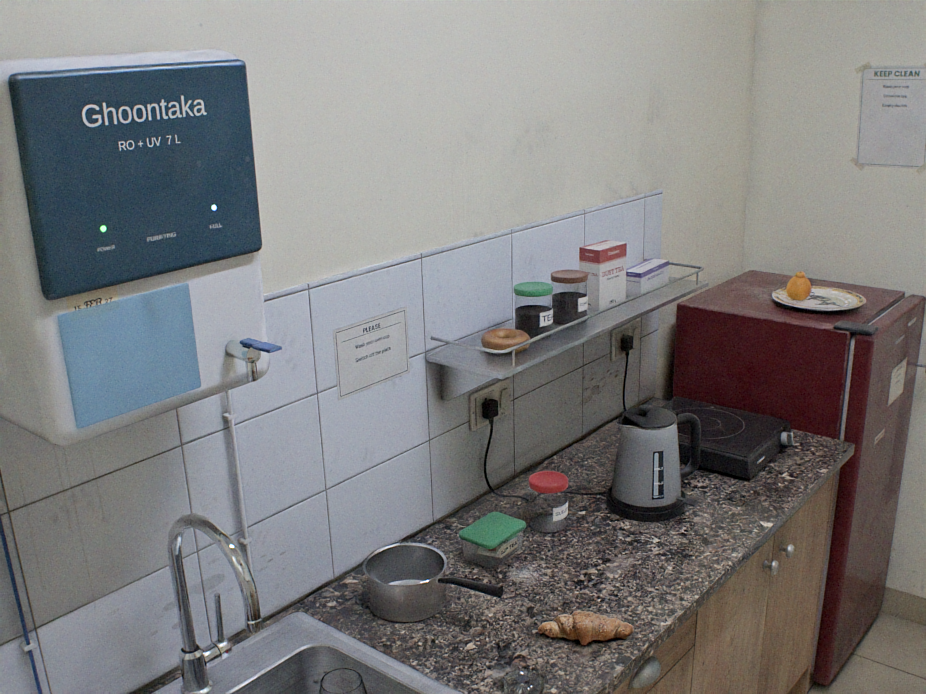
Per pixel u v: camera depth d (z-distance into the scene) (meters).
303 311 1.698
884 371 2.526
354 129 1.716
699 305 2.700
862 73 2.744
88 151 1.100
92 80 1.086
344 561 1.910
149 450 1.502
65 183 1.086
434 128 1.879
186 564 1.602
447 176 1.936
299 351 1.709
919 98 2.661
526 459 2.353
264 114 1.556
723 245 3.019
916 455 2.957
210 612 1.663
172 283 1.245
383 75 1.744
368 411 1.880
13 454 1.324
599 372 2.546
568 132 2.236
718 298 2.767
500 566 1.924
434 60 1.840
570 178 2.279
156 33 1.375
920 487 2.976
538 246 2.217
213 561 1.647
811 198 2.953
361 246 1.789
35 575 1.385
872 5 2.671
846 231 2.910
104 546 1.470
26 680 1.404
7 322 1.156
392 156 1.804
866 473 2.585
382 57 1.733
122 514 1.485
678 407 2.541
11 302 1.132
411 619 1.740
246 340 1.307
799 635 2.532
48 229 1.082
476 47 1.927
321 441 1.796
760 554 2.140
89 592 1.463
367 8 1.681
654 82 2.498
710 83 2.746
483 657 1.637
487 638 1.690
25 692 1.406
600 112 2.325
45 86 1.044
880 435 2.623
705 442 2.316
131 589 1.524
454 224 1.983
